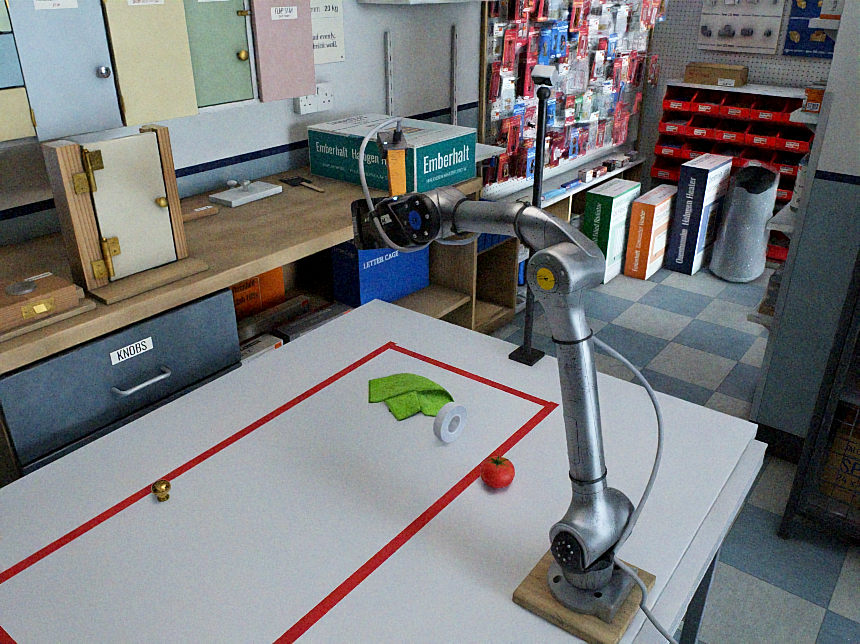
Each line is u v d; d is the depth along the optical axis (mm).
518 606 962
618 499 931
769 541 2054
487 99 3094
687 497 1162
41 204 1741
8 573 1009
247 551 1053
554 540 906
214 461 1247
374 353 1601
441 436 1271
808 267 2134
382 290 2331
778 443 2391
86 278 1414
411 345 1636
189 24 1686
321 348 1622
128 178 1427
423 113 2808
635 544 1067
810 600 1857
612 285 3740
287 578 1006
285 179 2221
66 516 1118
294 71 1951
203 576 1008
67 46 1464
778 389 2325
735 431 1330
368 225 1112
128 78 1580
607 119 3897
